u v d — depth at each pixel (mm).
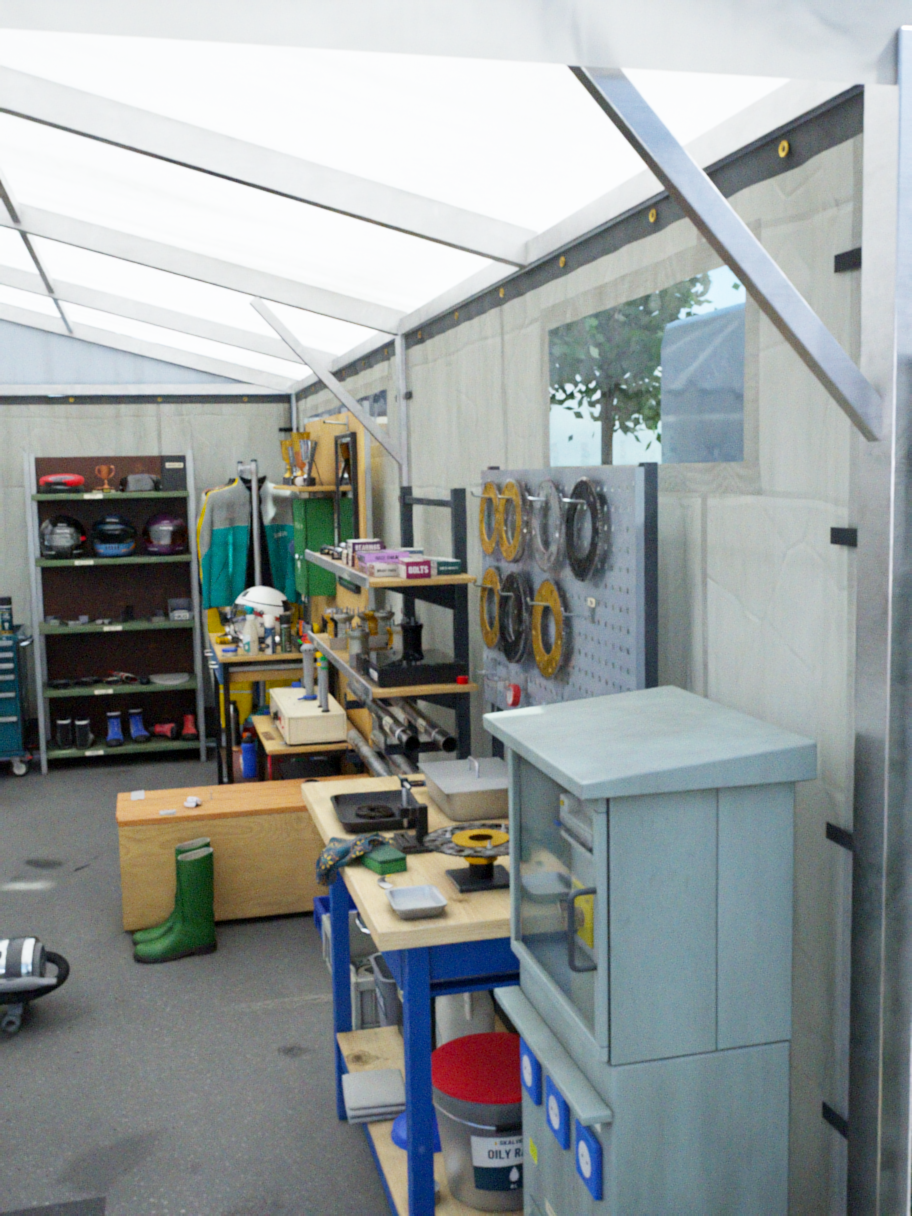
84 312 6575
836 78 1531
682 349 8229
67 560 7108
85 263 4995
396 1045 3169
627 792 1656
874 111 1598
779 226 1905
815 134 1771
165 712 7726
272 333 5906
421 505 4418
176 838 4612
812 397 1861
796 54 1514
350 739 4448
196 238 4014
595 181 2578
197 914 4409
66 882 5255
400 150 2632
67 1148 3169
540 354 3025
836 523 1782
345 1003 3245
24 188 3840
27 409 7398
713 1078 1763
